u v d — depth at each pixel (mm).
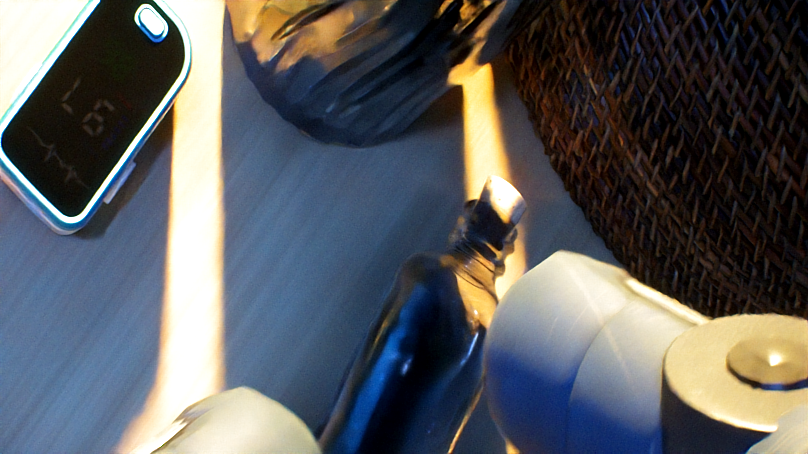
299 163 457
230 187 450
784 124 409
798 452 94
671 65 418
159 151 444
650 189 451
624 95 436
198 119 448
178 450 122
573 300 117
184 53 417
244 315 447
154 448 122
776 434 97
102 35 410
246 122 453
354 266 459
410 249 465
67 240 434
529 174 480
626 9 425
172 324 441
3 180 428
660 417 106
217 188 448
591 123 453
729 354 105
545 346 116
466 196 473
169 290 441
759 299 457
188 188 446
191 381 441
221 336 445
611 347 112
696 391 102
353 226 460
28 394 426
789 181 416
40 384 428
